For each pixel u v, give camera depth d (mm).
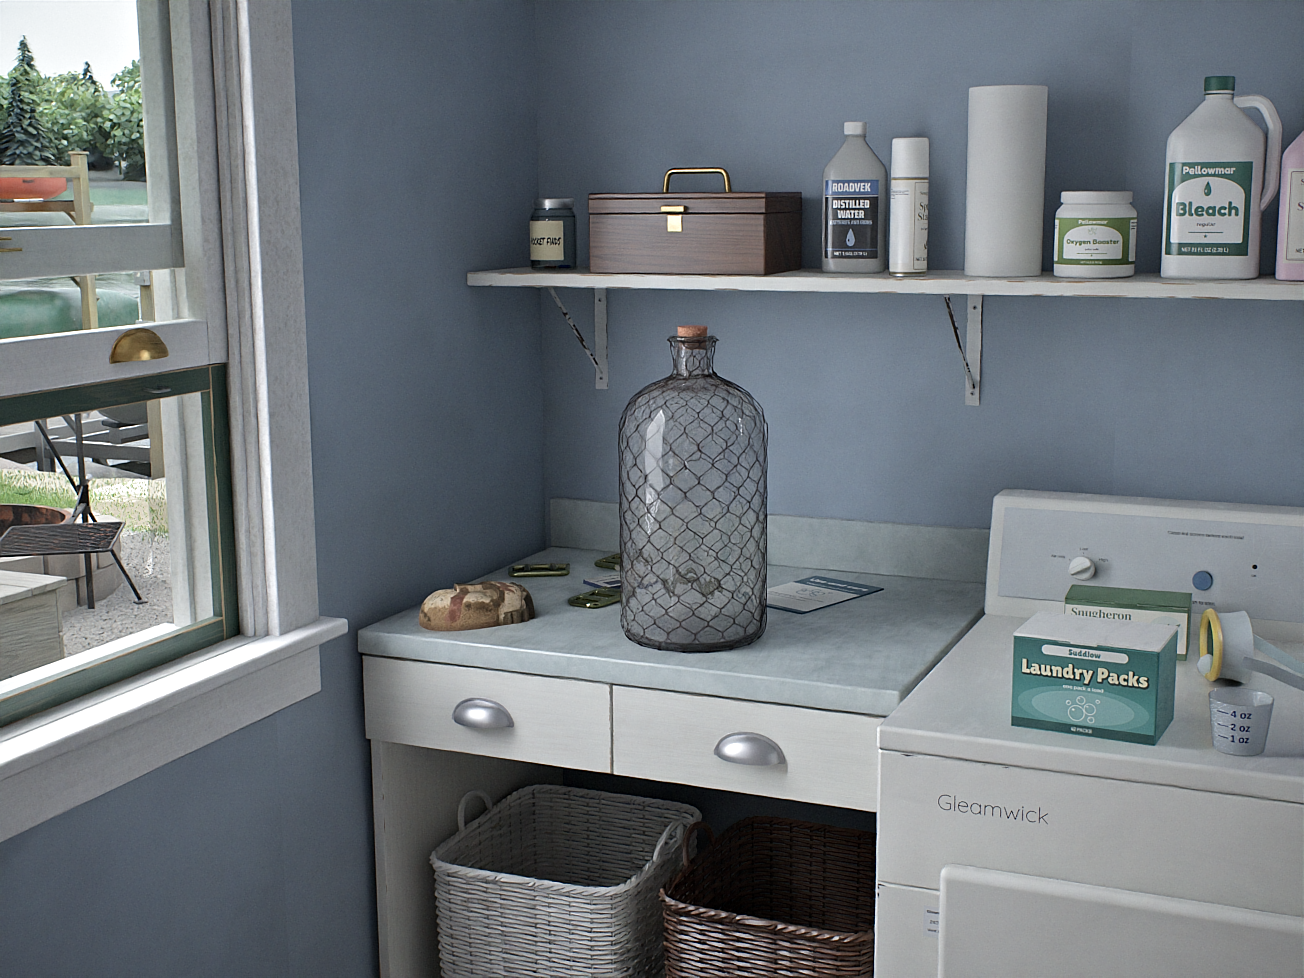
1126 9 2552
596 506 3041
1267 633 2380
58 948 2004
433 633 2492
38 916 1969
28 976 1961
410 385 2648
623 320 2977
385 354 2576
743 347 2895
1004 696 2129
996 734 1981
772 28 2779
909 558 2819
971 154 2518
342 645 2519
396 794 2615
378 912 2620
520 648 2408
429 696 2490
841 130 2761
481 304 2839
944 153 2700
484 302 2848
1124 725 1947
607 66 2908
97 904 2061
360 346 2511
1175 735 1973
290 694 2374
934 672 2236
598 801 2921
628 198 2668
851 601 2665
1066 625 2021
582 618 2572
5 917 1921
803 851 2781
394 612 2648
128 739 2067
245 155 2223
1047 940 1940
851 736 2229
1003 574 2530
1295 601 2366
